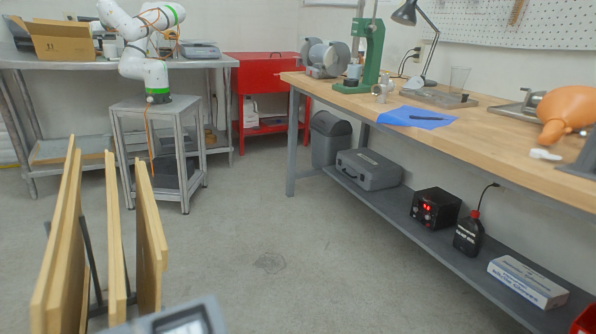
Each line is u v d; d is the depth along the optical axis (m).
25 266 1.848
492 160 1.040
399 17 1.863
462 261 1.678
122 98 3.052
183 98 2.301
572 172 0.947
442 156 1.262
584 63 1.494
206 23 3.114
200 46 2.668
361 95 1.724
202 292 1.699
